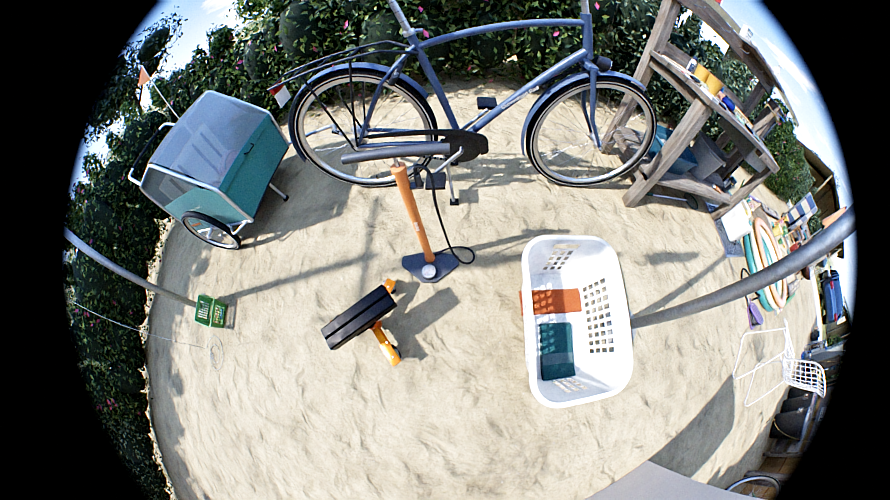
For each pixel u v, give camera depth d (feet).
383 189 3.939
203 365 2.507
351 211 3.778
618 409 2.403
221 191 2.121
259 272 3.370
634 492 1.373
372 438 2.390
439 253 3.377
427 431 2.457
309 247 3.534
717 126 3.825
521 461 2.234
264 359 2.747
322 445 2.272
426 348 2.909
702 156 2.613
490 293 3.181
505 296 3.159
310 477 1.974
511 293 3.174
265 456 1.988
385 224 3.643
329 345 2.167
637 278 3.195
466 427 2.479
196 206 2.213
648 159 3.140
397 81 2.078
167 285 3.217
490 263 3.360
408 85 2.167
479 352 2.872
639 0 1.750
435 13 3.097
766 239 2.893
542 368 2.674
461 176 4.007
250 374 2.615
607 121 4.928
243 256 3.522
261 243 3.614
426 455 2.309
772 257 2.687
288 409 2.453
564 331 2.846
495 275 3.285
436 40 1.637
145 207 2.532
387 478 2.125
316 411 2.492
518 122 4.678
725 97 1.129
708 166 2.602
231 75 2.952
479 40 4.064
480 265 3.348
